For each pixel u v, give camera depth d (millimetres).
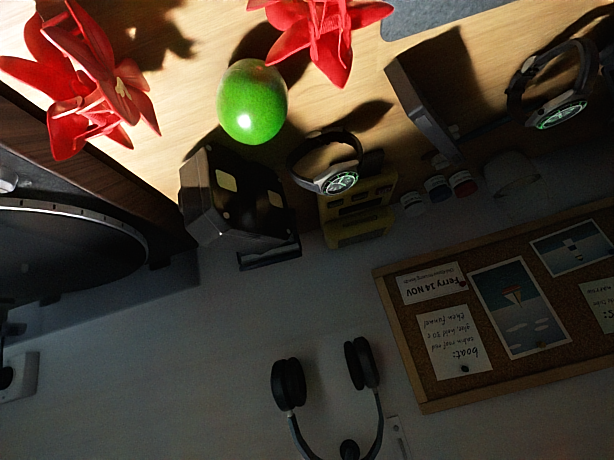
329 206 413
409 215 517
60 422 568
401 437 448
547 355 442
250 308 569
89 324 628
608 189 514
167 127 259
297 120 292
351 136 302
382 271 527
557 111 274
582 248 480
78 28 169
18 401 600
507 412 437
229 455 491
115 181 370
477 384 447
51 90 158
